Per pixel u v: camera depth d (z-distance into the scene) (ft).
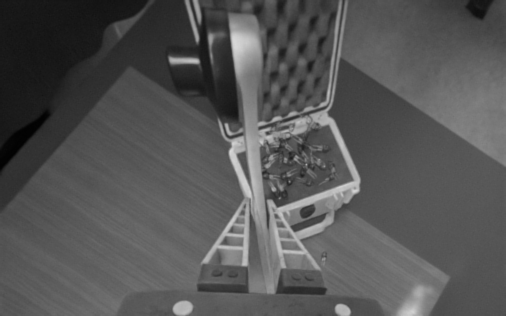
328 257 1.157
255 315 0.178
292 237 0.326
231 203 1.150
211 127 1.180
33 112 1.106
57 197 1.095
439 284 1.184
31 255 1.062
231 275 0.220
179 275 1.099
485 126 4.222
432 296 1.175
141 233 1.106
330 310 0.198
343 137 1.233
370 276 1.163
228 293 0.192
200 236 1.123
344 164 0.978
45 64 1.082
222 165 1.165
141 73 1.189
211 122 1.182
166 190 1.133
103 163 1.125
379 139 1.246
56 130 1.132
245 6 0.634
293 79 0.836
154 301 0.172
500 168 1.280
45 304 1.046
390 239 1.189
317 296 0.209
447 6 4.414
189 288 1.097
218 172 1.160
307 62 0.797
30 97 1.068
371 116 1.256
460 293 1.195
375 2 4.312
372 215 1.202
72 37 1.088
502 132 4.235
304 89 0.874
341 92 1.257
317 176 0.965
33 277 1.054
